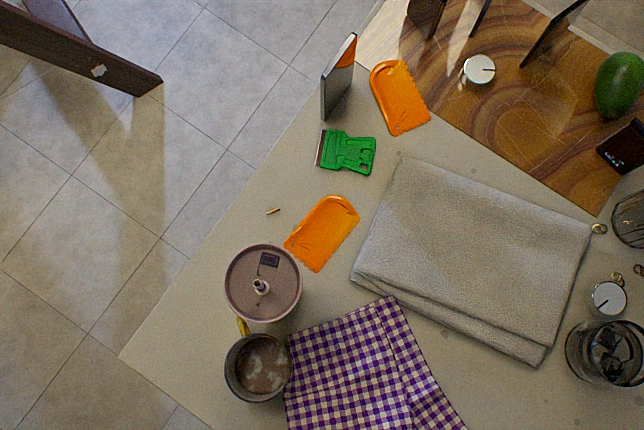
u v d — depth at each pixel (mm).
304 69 1792
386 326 921
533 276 917
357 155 964
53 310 1653
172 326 920
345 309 927
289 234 948
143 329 919
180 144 1745
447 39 1010
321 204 950
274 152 973
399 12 1019
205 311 924
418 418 895
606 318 928
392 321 921
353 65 927
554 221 919
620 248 948
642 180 969
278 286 711
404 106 985
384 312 924
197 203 1712
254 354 910
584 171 969
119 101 1768
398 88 991
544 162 971
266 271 718
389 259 918
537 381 909
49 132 1748
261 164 969
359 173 965
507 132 981
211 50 1801
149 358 911
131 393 1614
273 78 1786
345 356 905
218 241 945
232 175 1729
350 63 902
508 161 973
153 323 921
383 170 969
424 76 998
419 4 954
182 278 934
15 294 1660
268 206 956
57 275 1671
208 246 943
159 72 1786
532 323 903
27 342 1637
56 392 1613
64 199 1711
